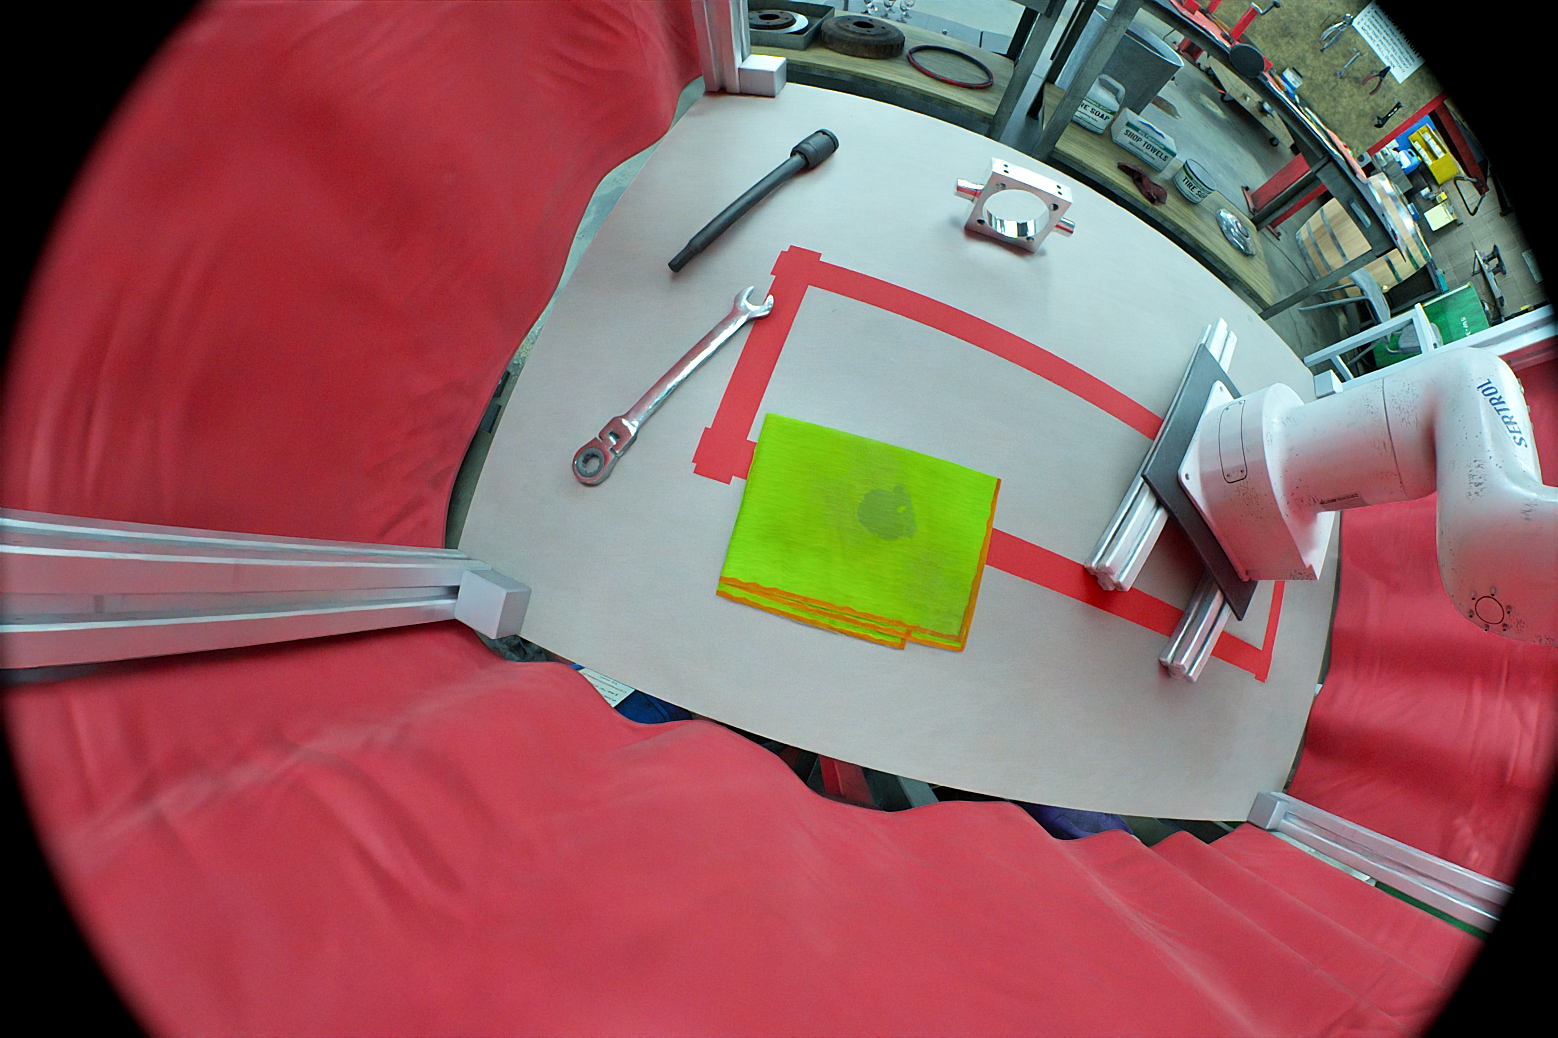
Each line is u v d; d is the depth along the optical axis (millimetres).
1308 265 1160
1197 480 258
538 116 195
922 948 147
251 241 69
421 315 200
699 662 295
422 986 53
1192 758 289
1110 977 102
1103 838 277
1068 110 781
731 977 94
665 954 95
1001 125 957
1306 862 169
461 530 1096
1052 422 302
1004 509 299
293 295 108
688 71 303
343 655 163
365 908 62
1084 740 291
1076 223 311
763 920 127
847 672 294
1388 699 174
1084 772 290
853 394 302
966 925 162
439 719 158
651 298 306
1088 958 118
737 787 220
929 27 1068
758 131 315
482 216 196
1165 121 1197
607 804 175
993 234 305
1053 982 109
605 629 296
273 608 117
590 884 116
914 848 240
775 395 302
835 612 293
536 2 117
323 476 170
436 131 125
